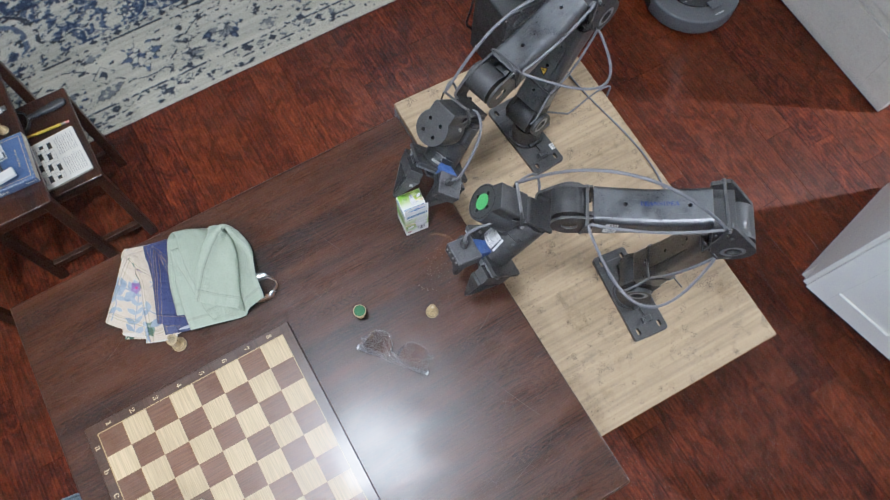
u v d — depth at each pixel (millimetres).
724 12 2323
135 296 1265
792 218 2154
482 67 1098
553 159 1463
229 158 2219
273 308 1272
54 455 1898
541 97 1306
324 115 2275
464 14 2418
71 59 2340
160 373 1229
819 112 2287
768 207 2166
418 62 2348
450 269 1299
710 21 2313
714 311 1359
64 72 2322
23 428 1923
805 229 2141
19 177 1558
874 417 1942
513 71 1090
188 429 1176
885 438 1922
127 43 2364
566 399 1216
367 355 1242
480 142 1488
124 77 2316
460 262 1041
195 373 1210
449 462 1179
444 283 1290
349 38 2381
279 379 1207
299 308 1272
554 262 1394
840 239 2041
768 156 2229
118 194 1861
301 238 1320
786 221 2150
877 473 1889
